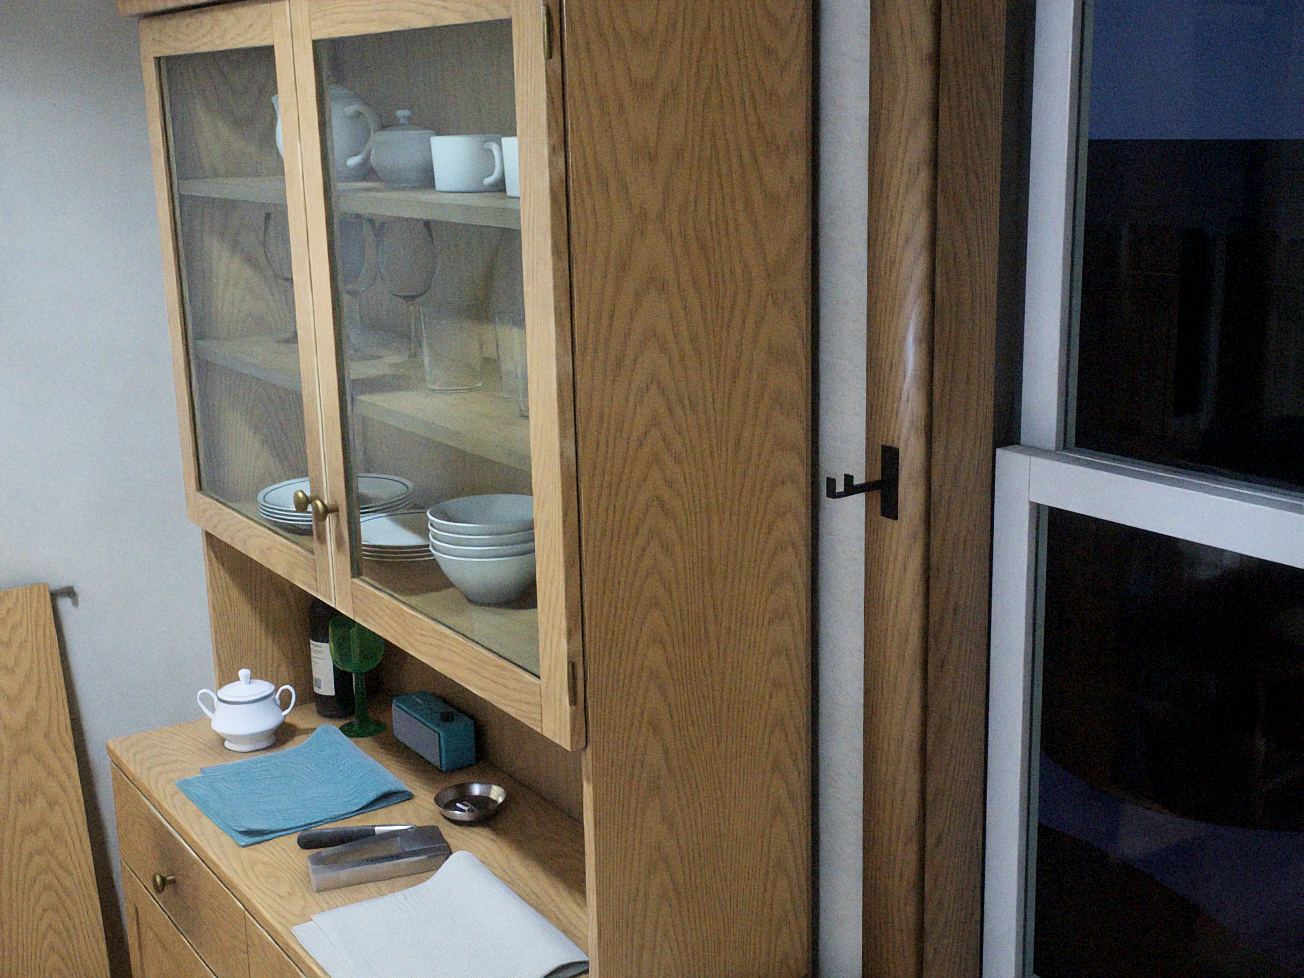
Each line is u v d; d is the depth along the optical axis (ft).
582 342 4.829
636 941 5.388
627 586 5.094
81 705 9.179
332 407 6.321
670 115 4.857
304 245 6.303
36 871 8.772
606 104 4.724
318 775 7.679
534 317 4.870
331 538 6.544
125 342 8.937
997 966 5.509
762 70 5.019
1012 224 5.072
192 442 7.913
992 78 4.835
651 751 5.274
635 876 5.334
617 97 4.741
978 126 4.840
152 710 9.421
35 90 8.441
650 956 5.436
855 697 5.519
